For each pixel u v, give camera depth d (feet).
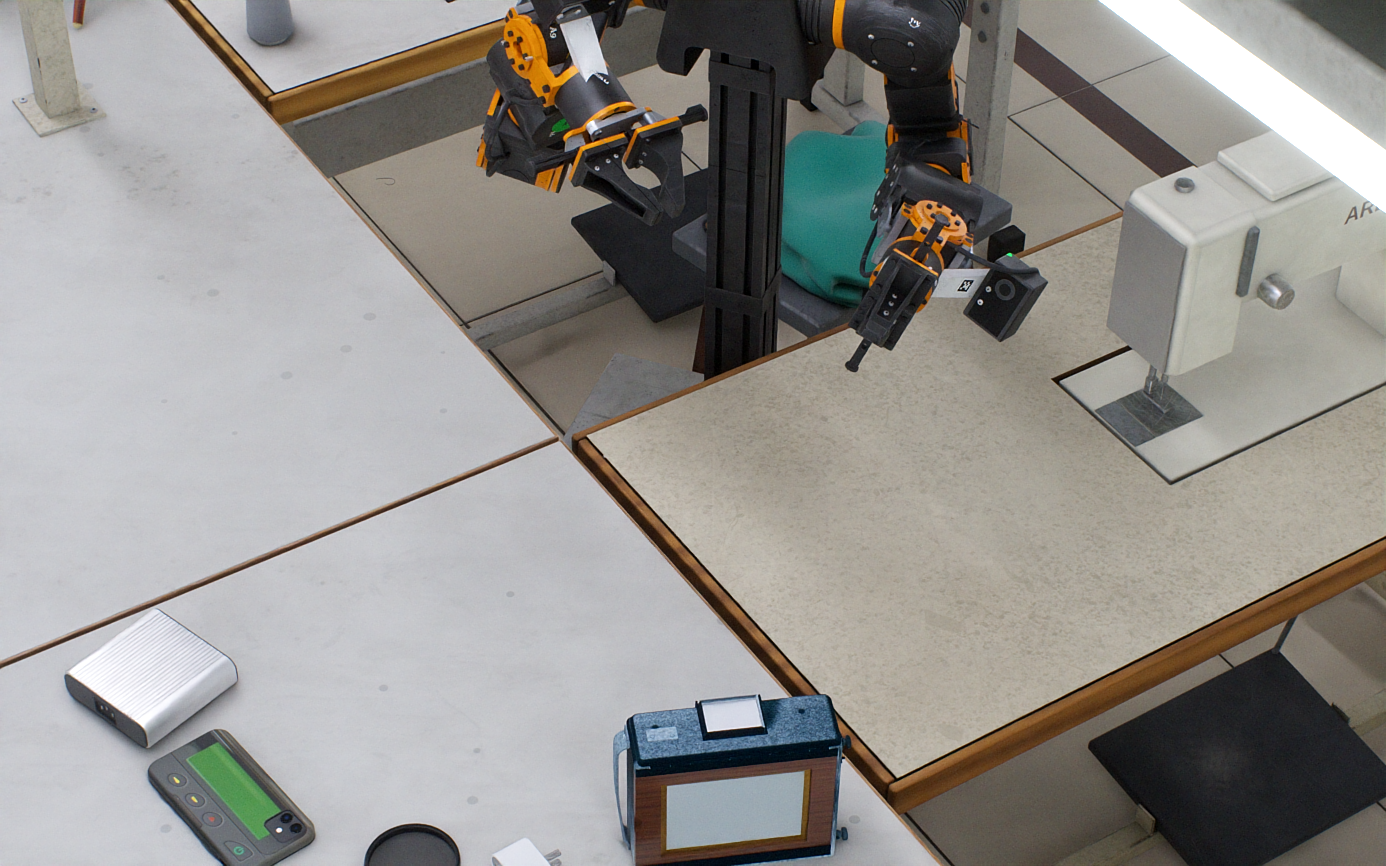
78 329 9.115
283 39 10.386
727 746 7.133
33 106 10.040
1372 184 2.748
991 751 7.830
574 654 8.040
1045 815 10.777
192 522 8.431
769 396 8.921
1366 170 2.748
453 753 7.744
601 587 8.250
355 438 8.733
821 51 8.338
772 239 8.949
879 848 7.512
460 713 7.858
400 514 8.473
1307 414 8.899
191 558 8.313
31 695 7.882
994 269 8.008
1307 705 10.865
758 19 8.145
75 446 8.682
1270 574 8.341
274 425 8.773
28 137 9.922
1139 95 14.504
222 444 8.701
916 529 8.463
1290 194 8.357
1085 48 14.831
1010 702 7.927
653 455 8.697
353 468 8.627
